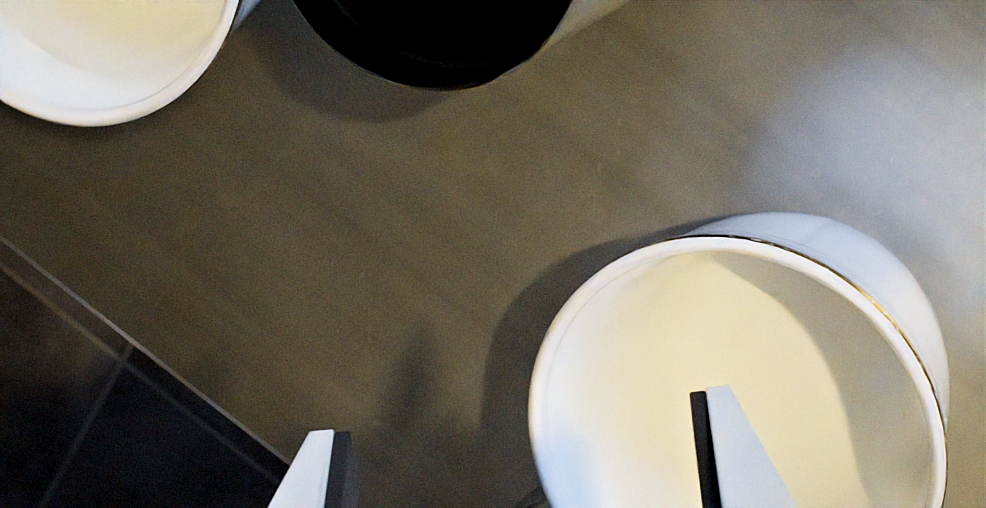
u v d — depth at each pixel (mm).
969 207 555
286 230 623
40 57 568
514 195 596
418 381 623
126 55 573
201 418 1650
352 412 633
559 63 580
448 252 608
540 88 584
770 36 559
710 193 577
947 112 549
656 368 571
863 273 513
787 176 569
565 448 542
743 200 575
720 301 573
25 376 1693
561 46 579
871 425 568
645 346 566
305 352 633
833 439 573
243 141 619
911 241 563
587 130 583
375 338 624
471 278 608
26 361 1689
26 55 567
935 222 559
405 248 612
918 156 555
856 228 548
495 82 588
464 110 593
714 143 573
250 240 628
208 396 648
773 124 566
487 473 625
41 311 1670
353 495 287
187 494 1675
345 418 635
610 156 583
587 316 531
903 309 514
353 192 612
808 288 566
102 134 634
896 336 496
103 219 642
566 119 584
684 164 577
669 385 574
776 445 577
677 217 582
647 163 580
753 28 560
